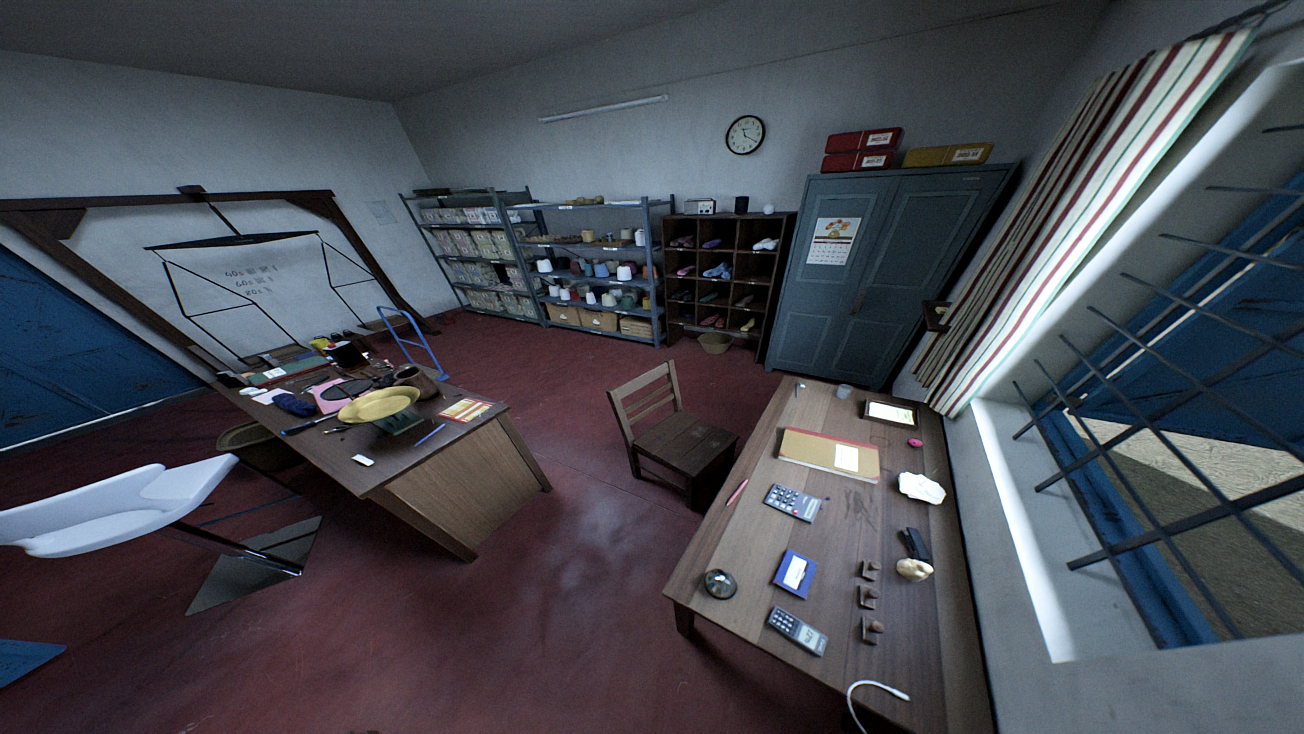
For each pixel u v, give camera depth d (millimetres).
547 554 1586
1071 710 515
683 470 1530
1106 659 496
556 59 2510
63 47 2007
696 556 920
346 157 3377
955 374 1185
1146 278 849
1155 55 631
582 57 2422
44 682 1241
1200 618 596
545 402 2732
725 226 2733
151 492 1301
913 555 891
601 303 3632
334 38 2076
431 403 1461
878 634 744
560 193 3287
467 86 2991
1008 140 1763
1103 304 917
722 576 820
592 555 1571
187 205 2699
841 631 753
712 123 2321
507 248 3664
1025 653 627
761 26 1904
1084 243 812
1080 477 898
